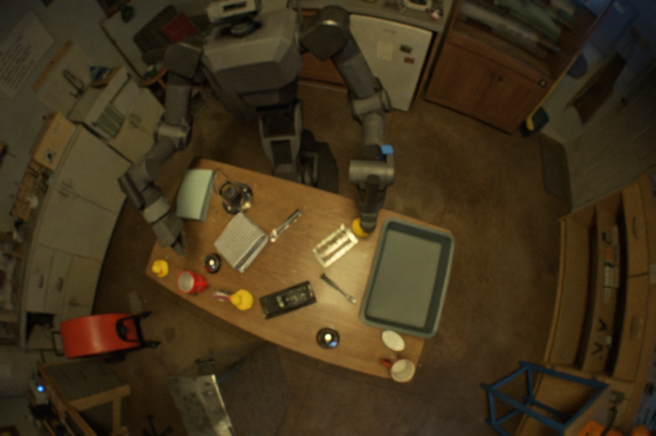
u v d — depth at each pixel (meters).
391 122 1.903
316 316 0.815
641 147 0.759
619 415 0.368
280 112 0.793
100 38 1.040
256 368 1.033
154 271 0.792
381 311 0.811
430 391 1.337
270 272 0.860
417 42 1.220
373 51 1.408
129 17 1.200
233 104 1.744
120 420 1.105
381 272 0.849
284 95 0.670
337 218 0.910
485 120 1.809
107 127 1.231
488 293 1.508
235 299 0.759
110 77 1.107
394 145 1.839
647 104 0.602
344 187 1.746
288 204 0.930
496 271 1.549
